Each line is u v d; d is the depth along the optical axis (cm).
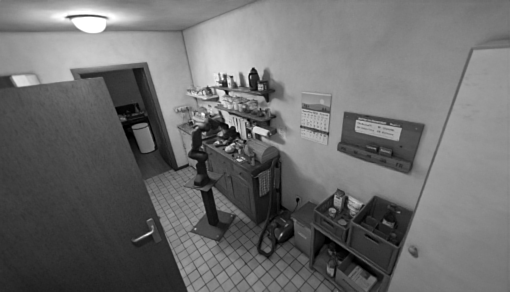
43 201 96.9
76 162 100.3
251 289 185.9
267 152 226.6
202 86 343.7
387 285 132.7
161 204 308.2
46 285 108.1
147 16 211.6
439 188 83.6
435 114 116.0
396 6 113.3
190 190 334.7
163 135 369.0
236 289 187.1
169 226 265.7
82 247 113.4
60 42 249.0
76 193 104.1
